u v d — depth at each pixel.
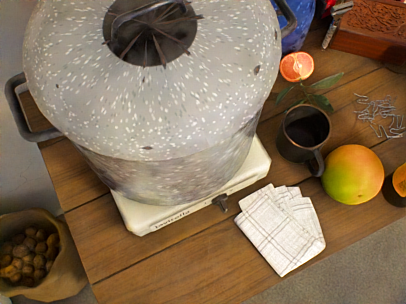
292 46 0.833
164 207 0.692
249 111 0.468
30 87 0.482
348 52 0.875
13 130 0.965
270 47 0.492
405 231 1.548
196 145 0.454
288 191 0.768
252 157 0.721
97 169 0.579
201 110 0.455
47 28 0.493
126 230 0.754
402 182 0.691
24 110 0.838
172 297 0.715
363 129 0.819
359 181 0.687
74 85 0.464
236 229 0.754
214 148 0.487
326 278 1.492
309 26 0.817
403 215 0.761
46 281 1.118
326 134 0.731
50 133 0.496
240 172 0.712
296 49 0.854
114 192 0.710
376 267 1.505
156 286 0.721
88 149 0.488
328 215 0.762
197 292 0.717
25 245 1.203
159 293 0.717
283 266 0.711
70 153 0.805
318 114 0.744
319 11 0.886
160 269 0.731
